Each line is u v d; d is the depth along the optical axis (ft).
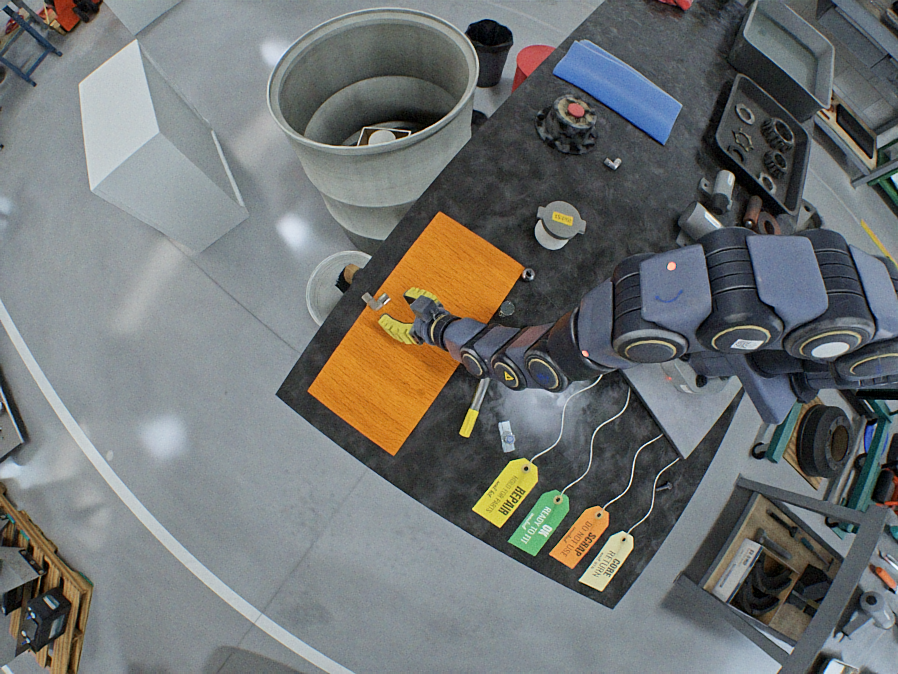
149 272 5.371
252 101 5.781
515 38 5.982
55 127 5.881
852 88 5.177
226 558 4.816
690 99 2.190
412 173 3.032
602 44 2.239
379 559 4.870
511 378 1.115
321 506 4.961
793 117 2.053
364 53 3.252
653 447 1.886
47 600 3.852
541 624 4.724
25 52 6.395
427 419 1.906
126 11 5.545
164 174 3.549
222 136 5.687
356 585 4.810
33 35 5.865
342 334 1.954
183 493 4.934
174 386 5.143
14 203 5.625
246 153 5.628
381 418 1.896
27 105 6.044
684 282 0.556
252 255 5.396
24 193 5.652
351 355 1.933
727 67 2.264
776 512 4.273
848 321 0.363
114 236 5.464
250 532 4.885
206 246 5.382
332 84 3.475
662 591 4.760
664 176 2.090
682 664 4.535
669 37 2.284
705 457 1.875
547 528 1.832
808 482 4.915
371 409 1.901
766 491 4.237
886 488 4.173
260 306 5.300
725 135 2.145
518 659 4.636
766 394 1.267
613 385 1.928
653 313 0.589
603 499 1.852
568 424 1.904
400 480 1.867
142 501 4.892
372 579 4.827
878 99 4.850
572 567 1.801
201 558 4.800
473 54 2.633
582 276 1.998
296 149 2.831
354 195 3.300
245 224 5.460
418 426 1.901
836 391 5.159
